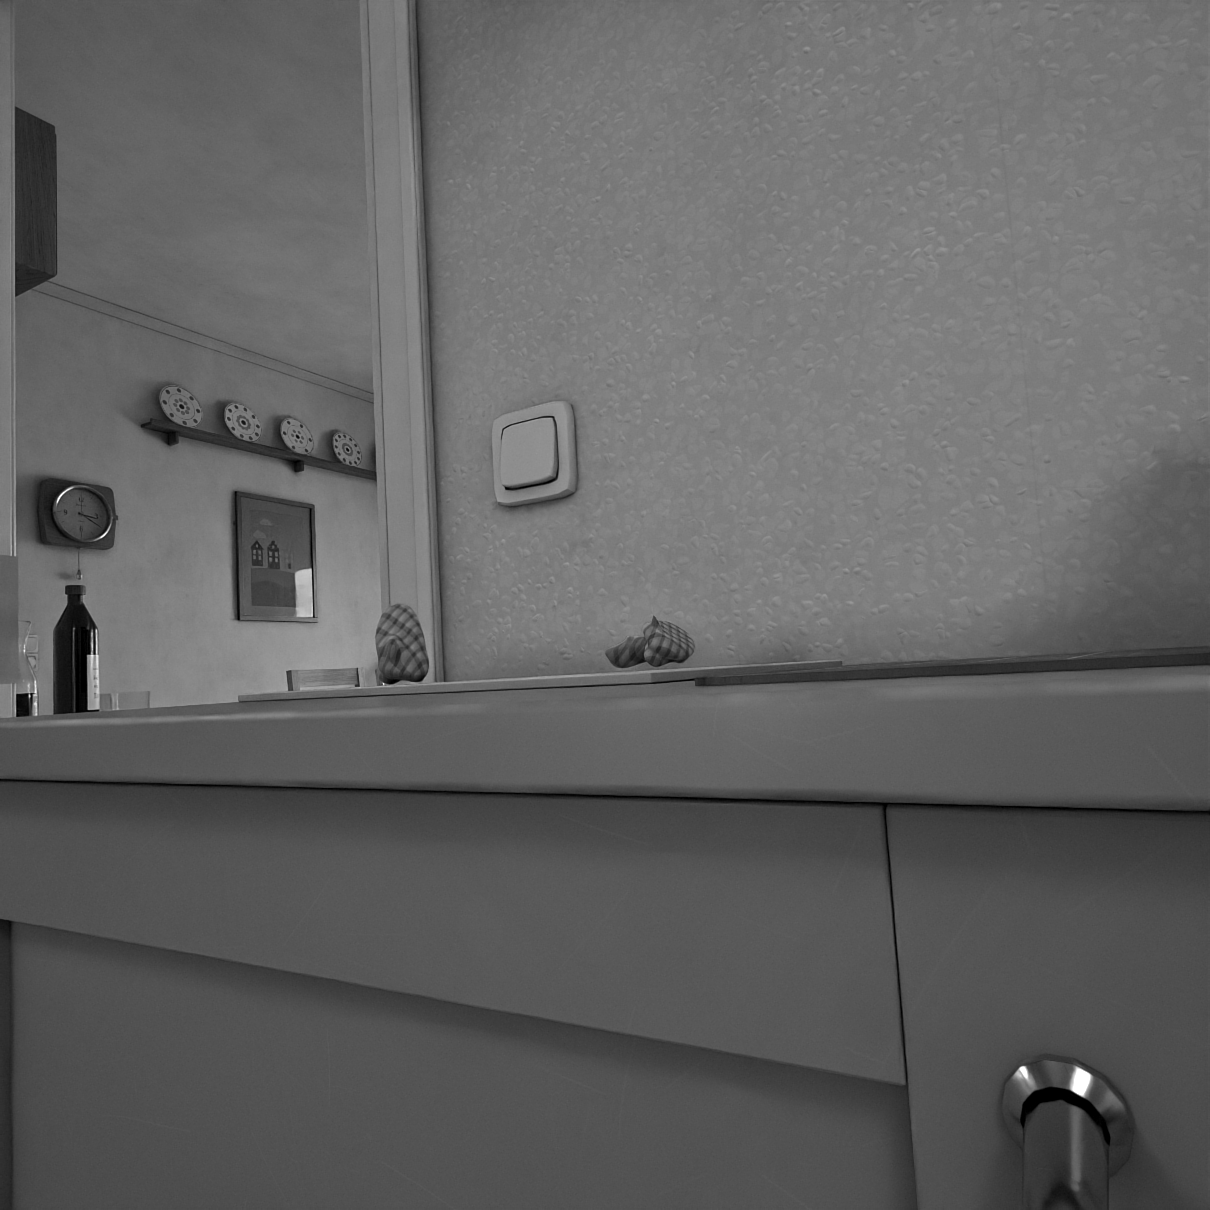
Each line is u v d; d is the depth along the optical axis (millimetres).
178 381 4465
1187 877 144
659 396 655
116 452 4142
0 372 1341
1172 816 146
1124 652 265
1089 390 509
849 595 576
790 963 178
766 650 604
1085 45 518
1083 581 507
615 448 673
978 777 150
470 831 221
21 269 1667
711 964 187
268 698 477
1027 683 148
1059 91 524
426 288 775
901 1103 173
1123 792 139
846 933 172
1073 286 516
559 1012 206
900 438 563
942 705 153
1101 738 141
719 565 625
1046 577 517
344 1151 250
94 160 3042
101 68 2601
